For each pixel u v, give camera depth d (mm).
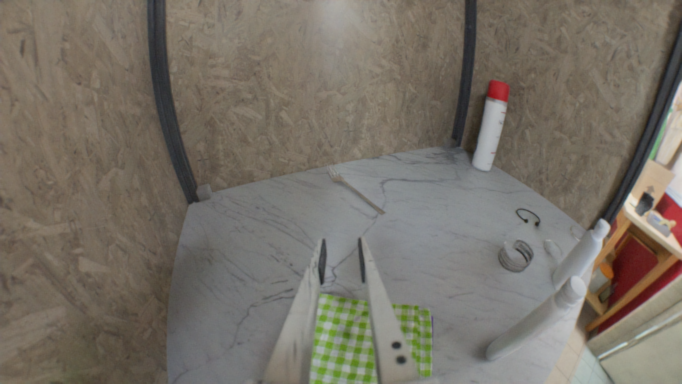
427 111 574
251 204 396
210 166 400
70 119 64
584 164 279
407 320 203
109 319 78
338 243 317
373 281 95
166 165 301
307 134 466
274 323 205
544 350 130
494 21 371
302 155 489
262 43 318
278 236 326
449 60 505
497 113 429
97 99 99
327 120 469
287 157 475
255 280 254
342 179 472
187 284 230
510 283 231
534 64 329
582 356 414
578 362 401
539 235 303
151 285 173
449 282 250
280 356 55
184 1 192
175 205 318
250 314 211
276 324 204
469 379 136
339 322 204
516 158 482
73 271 57
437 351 173
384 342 61
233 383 134
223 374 140
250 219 358
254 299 229
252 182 467
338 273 271
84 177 89
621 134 164
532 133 411
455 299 227
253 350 173
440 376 147
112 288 100
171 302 199
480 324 190
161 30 190
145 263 176
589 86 208
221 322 194
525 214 361
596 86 190
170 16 196
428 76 510
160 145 280
